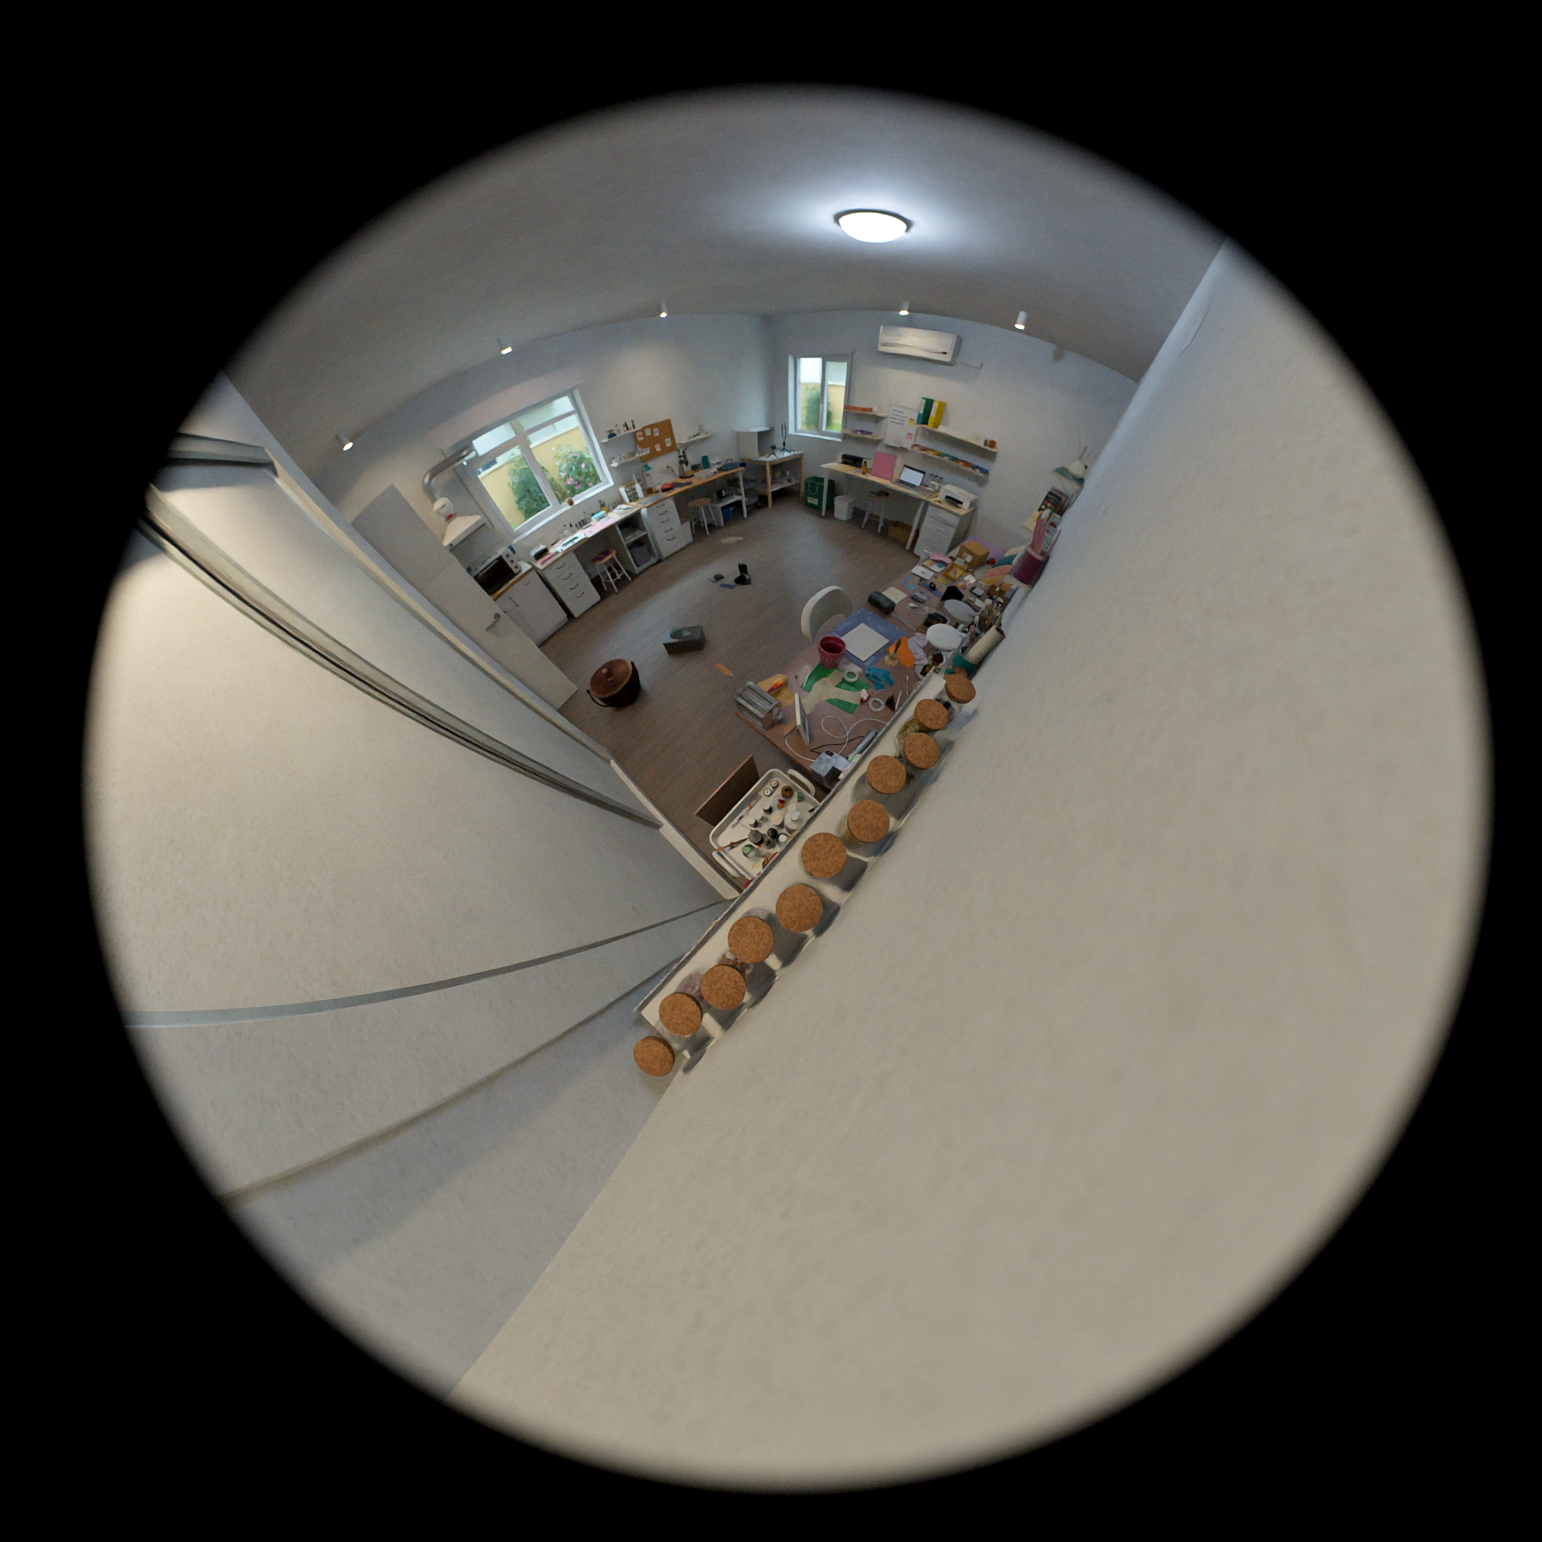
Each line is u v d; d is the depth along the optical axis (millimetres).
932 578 1679
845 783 388
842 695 1323
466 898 258
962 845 149
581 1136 115
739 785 1471
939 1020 68
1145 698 62
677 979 308
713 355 1369
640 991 353
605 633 2527
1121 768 63
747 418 2357
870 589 2659
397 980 109
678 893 1036
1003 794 141
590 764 1355
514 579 1821
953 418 1566
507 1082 111
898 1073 62
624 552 2588
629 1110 169
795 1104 81
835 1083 78
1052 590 332
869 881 282
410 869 197
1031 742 144
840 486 3135
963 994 69
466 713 515
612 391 1228
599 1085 173
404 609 410
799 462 3088
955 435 1625
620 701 2023
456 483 944
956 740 375
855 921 222
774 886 346
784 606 2555
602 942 453
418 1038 75
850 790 385
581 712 2206
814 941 285
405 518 470
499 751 582
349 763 160
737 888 1683
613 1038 240
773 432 2506
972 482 2080
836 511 3184
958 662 739
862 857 356
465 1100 74
